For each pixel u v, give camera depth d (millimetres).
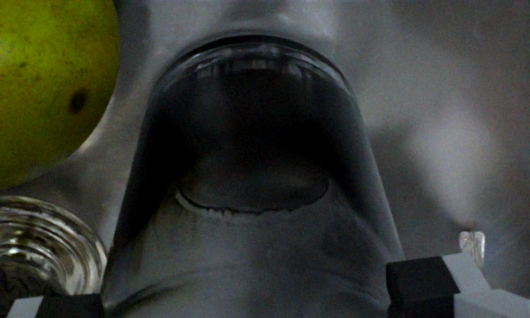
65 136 205
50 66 191
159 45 255
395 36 256
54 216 289
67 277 302
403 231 303
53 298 148
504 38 257
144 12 249
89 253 298
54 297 148
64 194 288
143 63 259
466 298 134
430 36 256
